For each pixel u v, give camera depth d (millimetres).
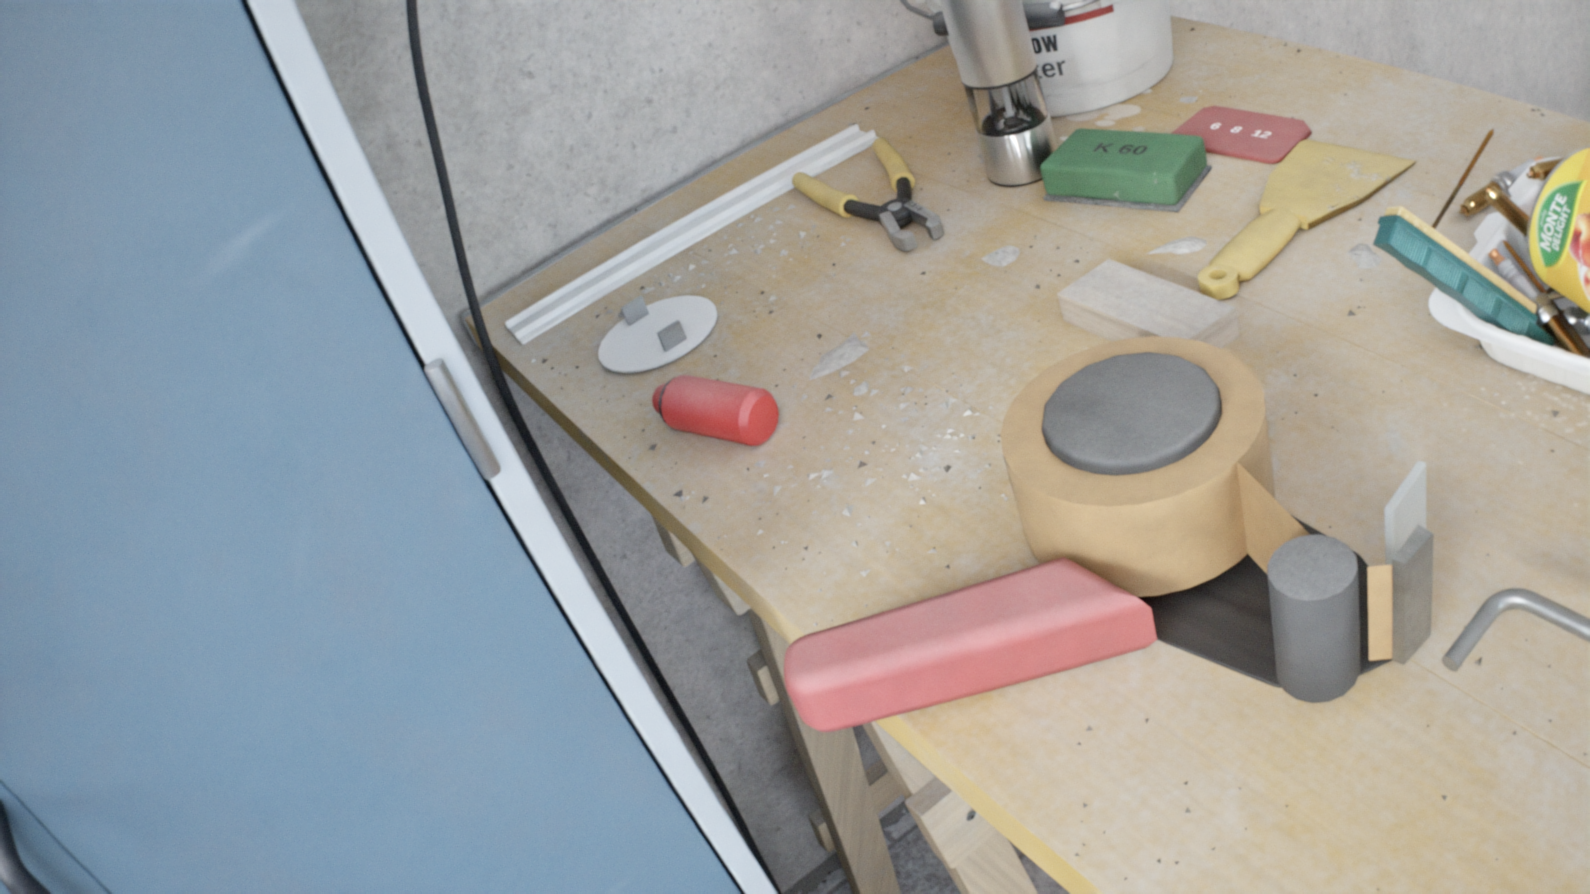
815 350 749
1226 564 523
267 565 415
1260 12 1303
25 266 322
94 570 373
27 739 374
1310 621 435
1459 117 777
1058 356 682
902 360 717
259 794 445
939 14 847
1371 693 466
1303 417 595
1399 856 411
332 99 367
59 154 316
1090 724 494
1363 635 486
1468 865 399
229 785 435
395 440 430
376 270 403
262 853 454
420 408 431
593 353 820
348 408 414
